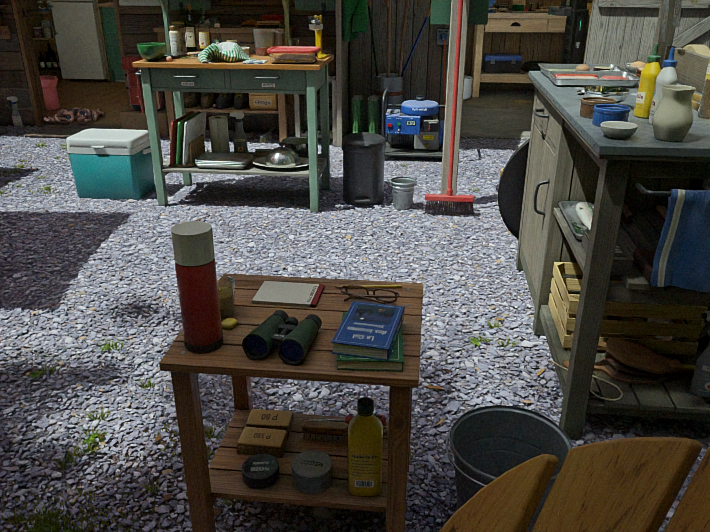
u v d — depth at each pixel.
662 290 1.666
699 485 0.408
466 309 2.607
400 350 1.251
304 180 4.269
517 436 1.587
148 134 3.958
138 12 5.296
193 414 1.312
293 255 3.137
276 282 1.561
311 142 3.518
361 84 5.321
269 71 3.400
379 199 3.819
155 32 5.346
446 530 0.541
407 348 1.299
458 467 1.448
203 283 1.225
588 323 1.724
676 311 1.969
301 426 1.662
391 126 4.603
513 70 7.094
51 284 2.839
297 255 3.123
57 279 2.876
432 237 3.336
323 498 1.433
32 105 5.731
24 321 2.527
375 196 3.793
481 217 3.630
